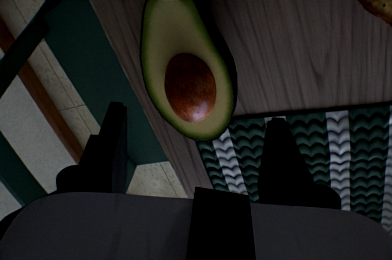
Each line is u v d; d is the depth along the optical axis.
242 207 0.078
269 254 0.069
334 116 0.270
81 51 0.707
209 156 0.334
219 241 0.067
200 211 0.075
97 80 0.749
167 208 0.076
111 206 0.074
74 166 0.109
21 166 0.634
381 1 0.187
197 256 0.063
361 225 0.080
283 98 0.274
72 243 0.065
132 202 0.076
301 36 0.237
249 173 0.336
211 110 0.242
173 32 0.221
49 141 1.560
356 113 0.262
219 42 0.221
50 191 1.540
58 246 0.064
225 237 0.068
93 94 0.780
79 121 1.624
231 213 0.075
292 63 0.252
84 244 0.065
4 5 1.284
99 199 0.076
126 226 0.070
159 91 0.248
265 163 0.151
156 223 0.072
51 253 0.062
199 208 0.075
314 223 0.078
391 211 0.322
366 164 0.292
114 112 0.135
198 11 0.210
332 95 0.260
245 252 0.065
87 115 1.581
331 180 0.315
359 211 0.333
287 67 0.255
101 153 0.112
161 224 0.072
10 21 1.330
